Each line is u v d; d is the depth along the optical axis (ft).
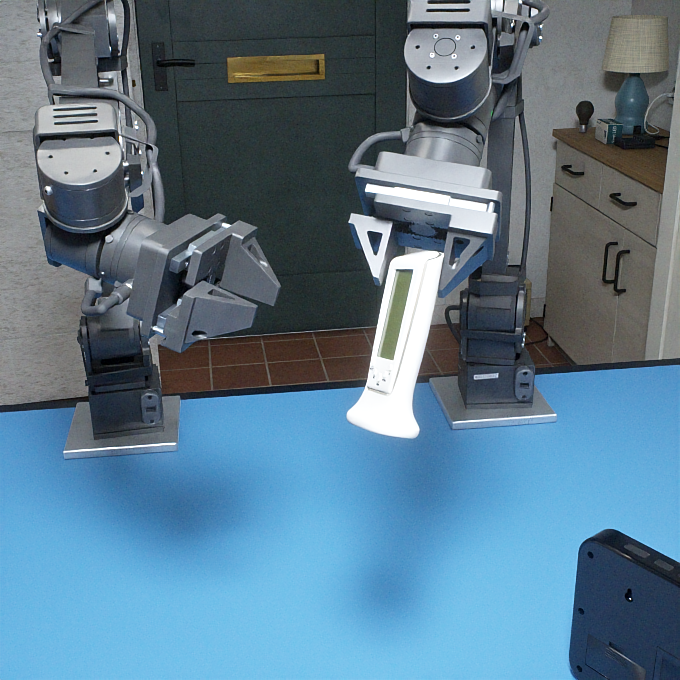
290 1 10.851
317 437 4.429
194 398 4.855
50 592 3.407
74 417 4.567
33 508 3.917
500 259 4.274
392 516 3.813
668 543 3.609
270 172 11.548
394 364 2.216
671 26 10.490
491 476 4.080
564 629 3.173
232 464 4.216
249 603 3.329
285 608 3.300
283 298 12.147
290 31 10.973
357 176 2.282
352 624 3.217
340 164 11.634
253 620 3.245
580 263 10.439
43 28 3.513
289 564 3.533
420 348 2.207
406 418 2.199
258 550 3.617
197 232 2.312
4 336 10.258
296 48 11.027
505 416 4.492
